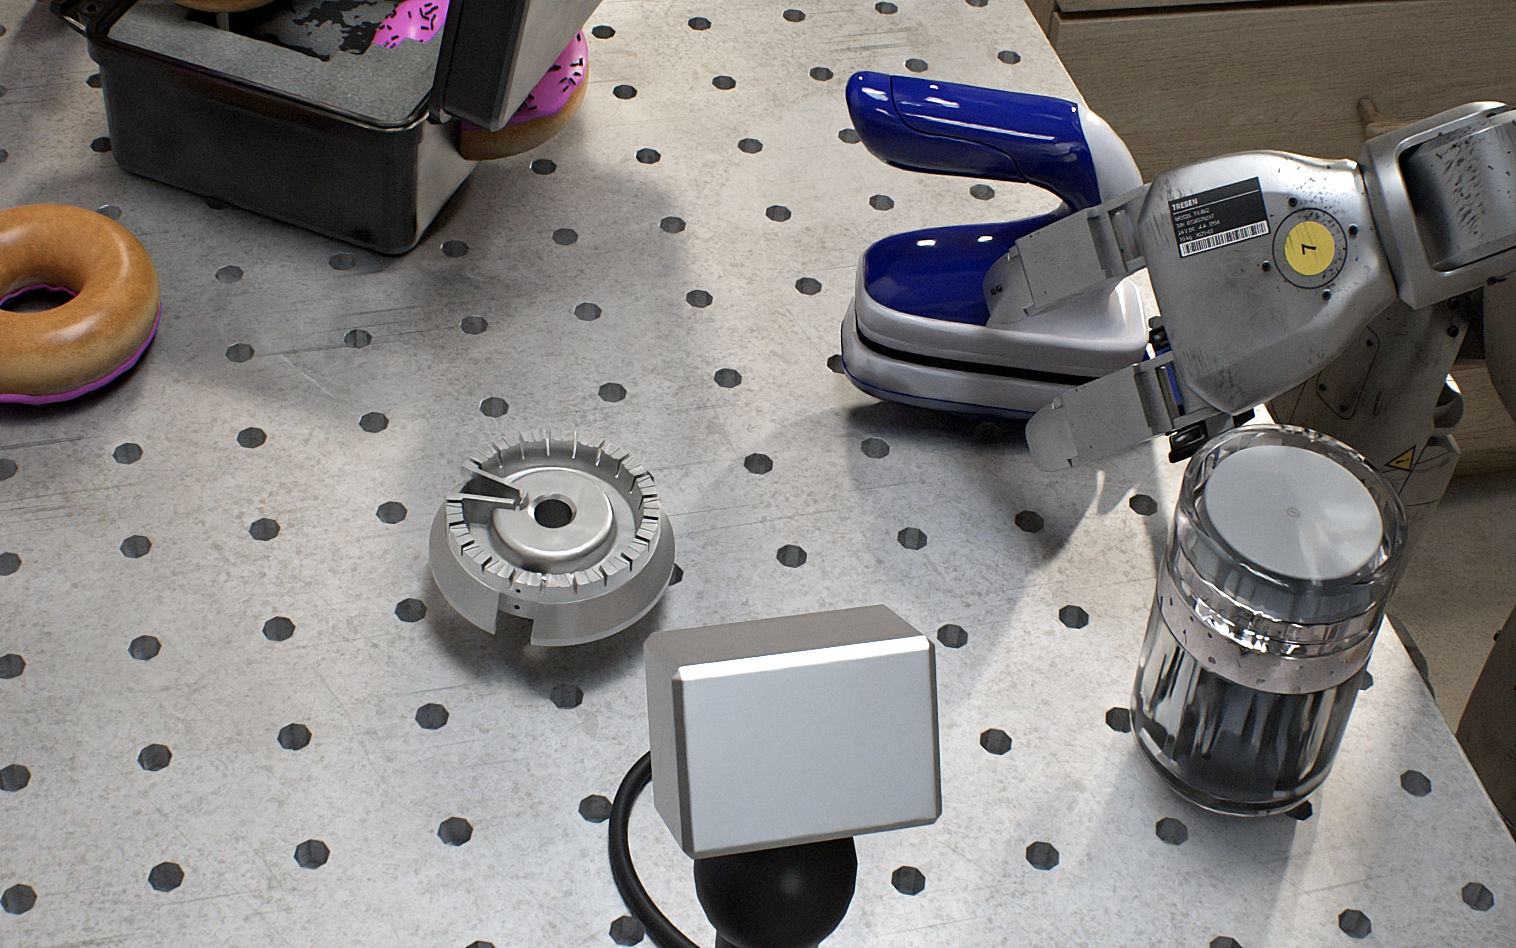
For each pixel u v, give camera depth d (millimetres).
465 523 875
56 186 1067
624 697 872
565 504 887
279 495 934
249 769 833
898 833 835
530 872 811
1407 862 842
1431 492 1299
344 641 881
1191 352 845
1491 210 811
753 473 964
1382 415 1242
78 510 919
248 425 962
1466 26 1773
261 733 845
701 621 902
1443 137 820
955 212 1103
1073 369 964
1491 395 2042
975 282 946
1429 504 1308
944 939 803
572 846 820
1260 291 837
